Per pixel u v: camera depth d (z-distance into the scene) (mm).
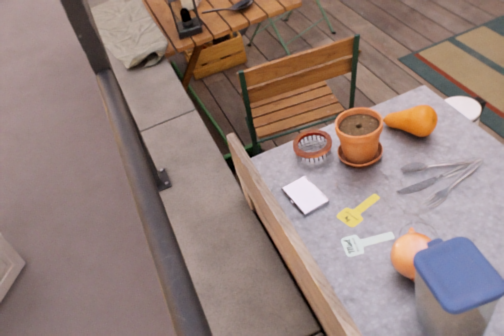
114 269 2206
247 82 1618
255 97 1689
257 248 1106
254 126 1940
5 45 4177
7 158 2993
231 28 1958
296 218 1009
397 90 2672
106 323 2015
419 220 943
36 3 4717
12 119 3302
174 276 634
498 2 3069
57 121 3168
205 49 3044
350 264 906
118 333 1970
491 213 920
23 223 2549
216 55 3093
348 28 3232
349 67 1695
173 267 645
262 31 3429
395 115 1109
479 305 653
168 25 2074
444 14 3102
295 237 859
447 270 691
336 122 1048
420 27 3054
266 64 1592
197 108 2943
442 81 2638
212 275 1080
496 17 2970
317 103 1958
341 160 1083
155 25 2002
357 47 1605
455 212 938
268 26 3461
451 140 1072
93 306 2088
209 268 1095
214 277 1075
